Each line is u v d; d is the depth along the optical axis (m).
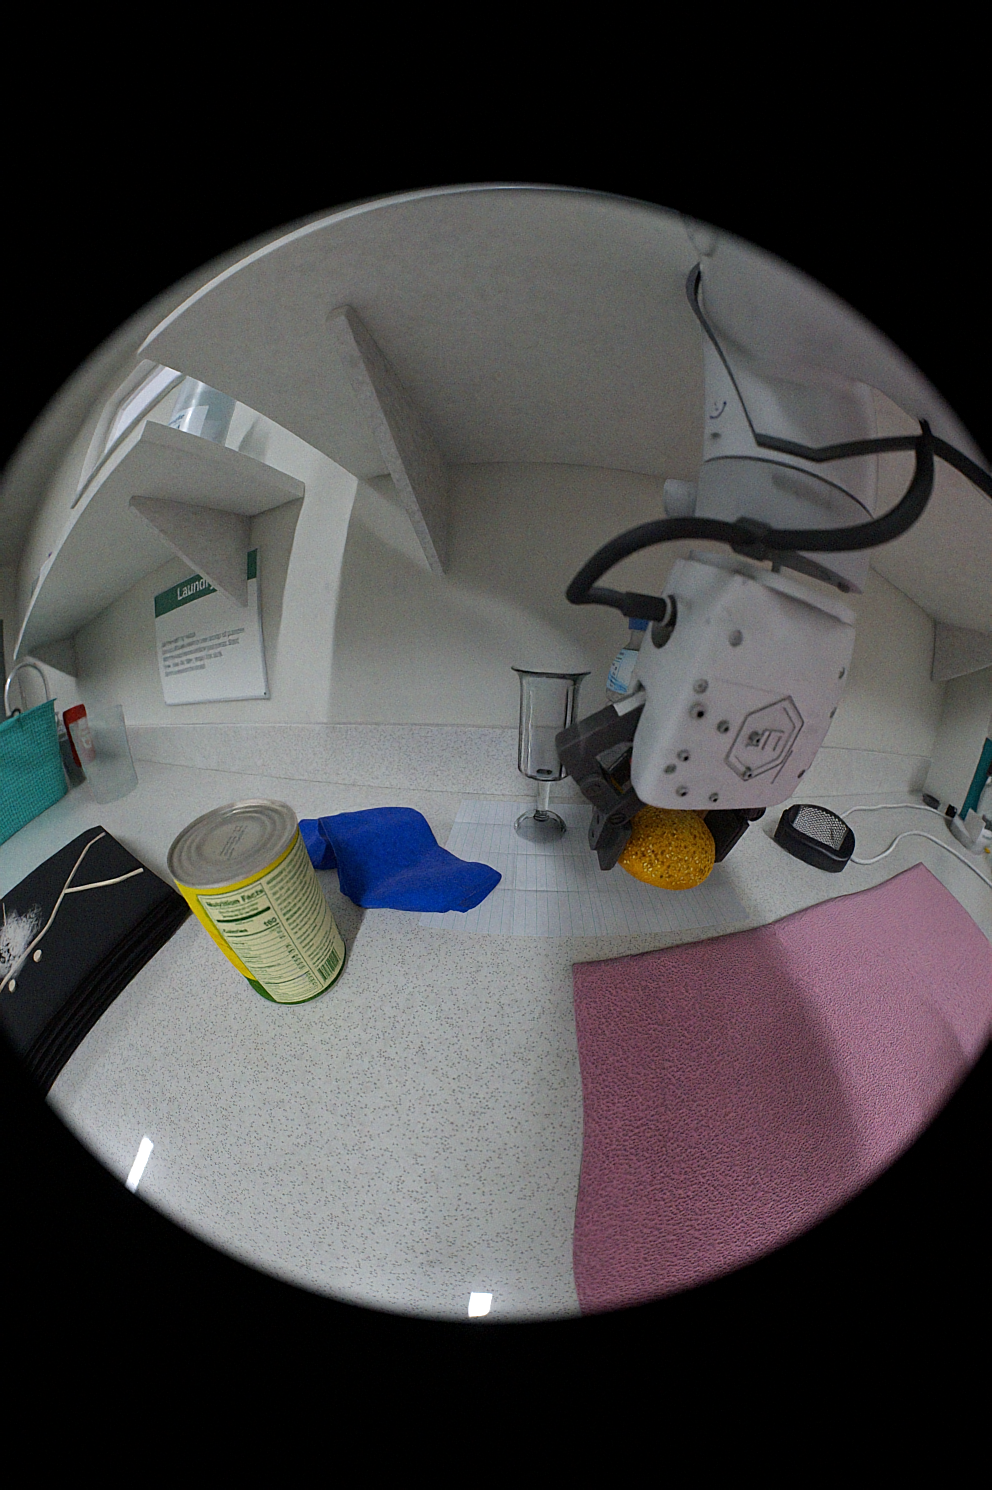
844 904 0.156
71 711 0.276
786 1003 0.106
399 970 0.165
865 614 0.244
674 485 0.092
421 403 0.143
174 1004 0.092
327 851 0.232
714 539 0.063
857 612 0.247
